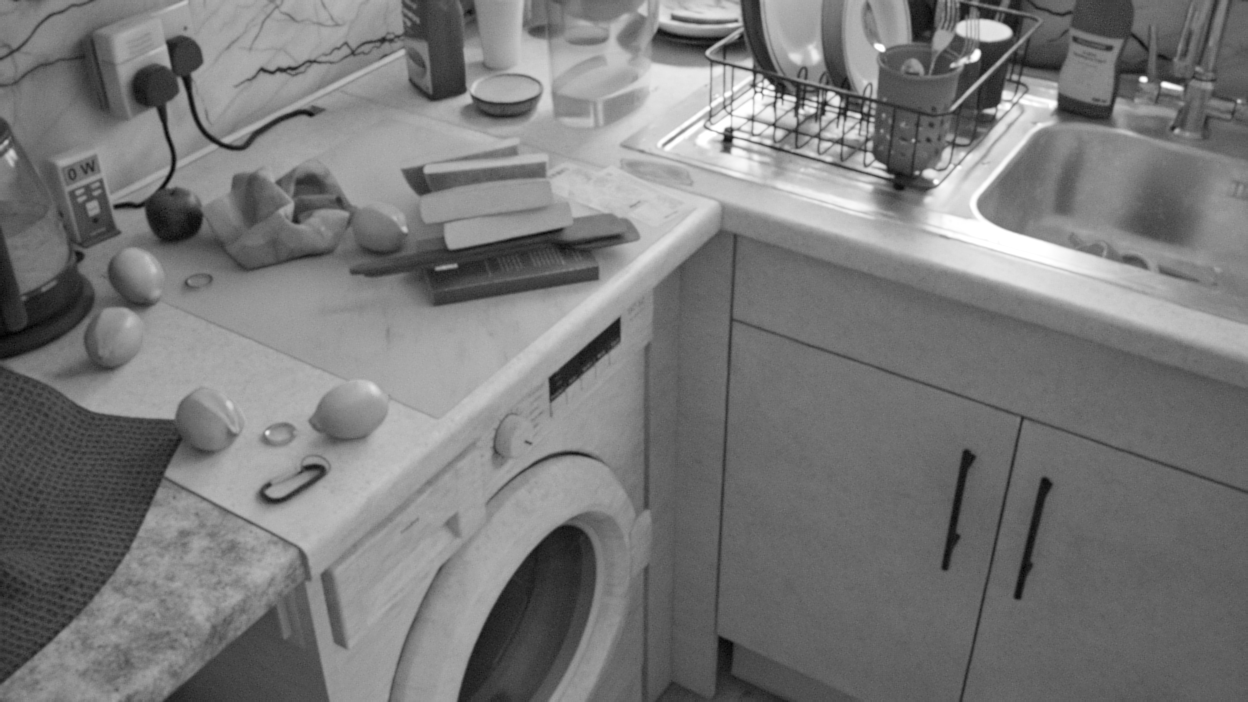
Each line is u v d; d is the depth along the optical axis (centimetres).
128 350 124.0
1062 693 165.1
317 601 114.7
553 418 147.3
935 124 151.2
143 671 94.9
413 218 149.7
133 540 106.1
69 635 97.8
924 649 174.9
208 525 107.8
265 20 166.2
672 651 205.9
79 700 92.7
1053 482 150.1
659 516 184.6
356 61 182.9
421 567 128.8
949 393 152.4
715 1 201.2
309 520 107.9
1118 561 150.4
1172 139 166.2
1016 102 170.6
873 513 168.0
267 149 165.1
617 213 150.1
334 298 135.9
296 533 106.6
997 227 163.6
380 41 185.9
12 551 104.8
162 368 126.0
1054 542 154.2
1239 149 163.8
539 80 175.1
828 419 164.4
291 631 117.1
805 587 181.9
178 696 141.6
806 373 162.7
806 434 167.7
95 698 92.8
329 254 143.3
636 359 163.4
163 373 125.3
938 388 153.2
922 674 177.5
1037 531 150.7
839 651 184.5
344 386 114.9
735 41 193.4
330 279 139.0
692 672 205.7
